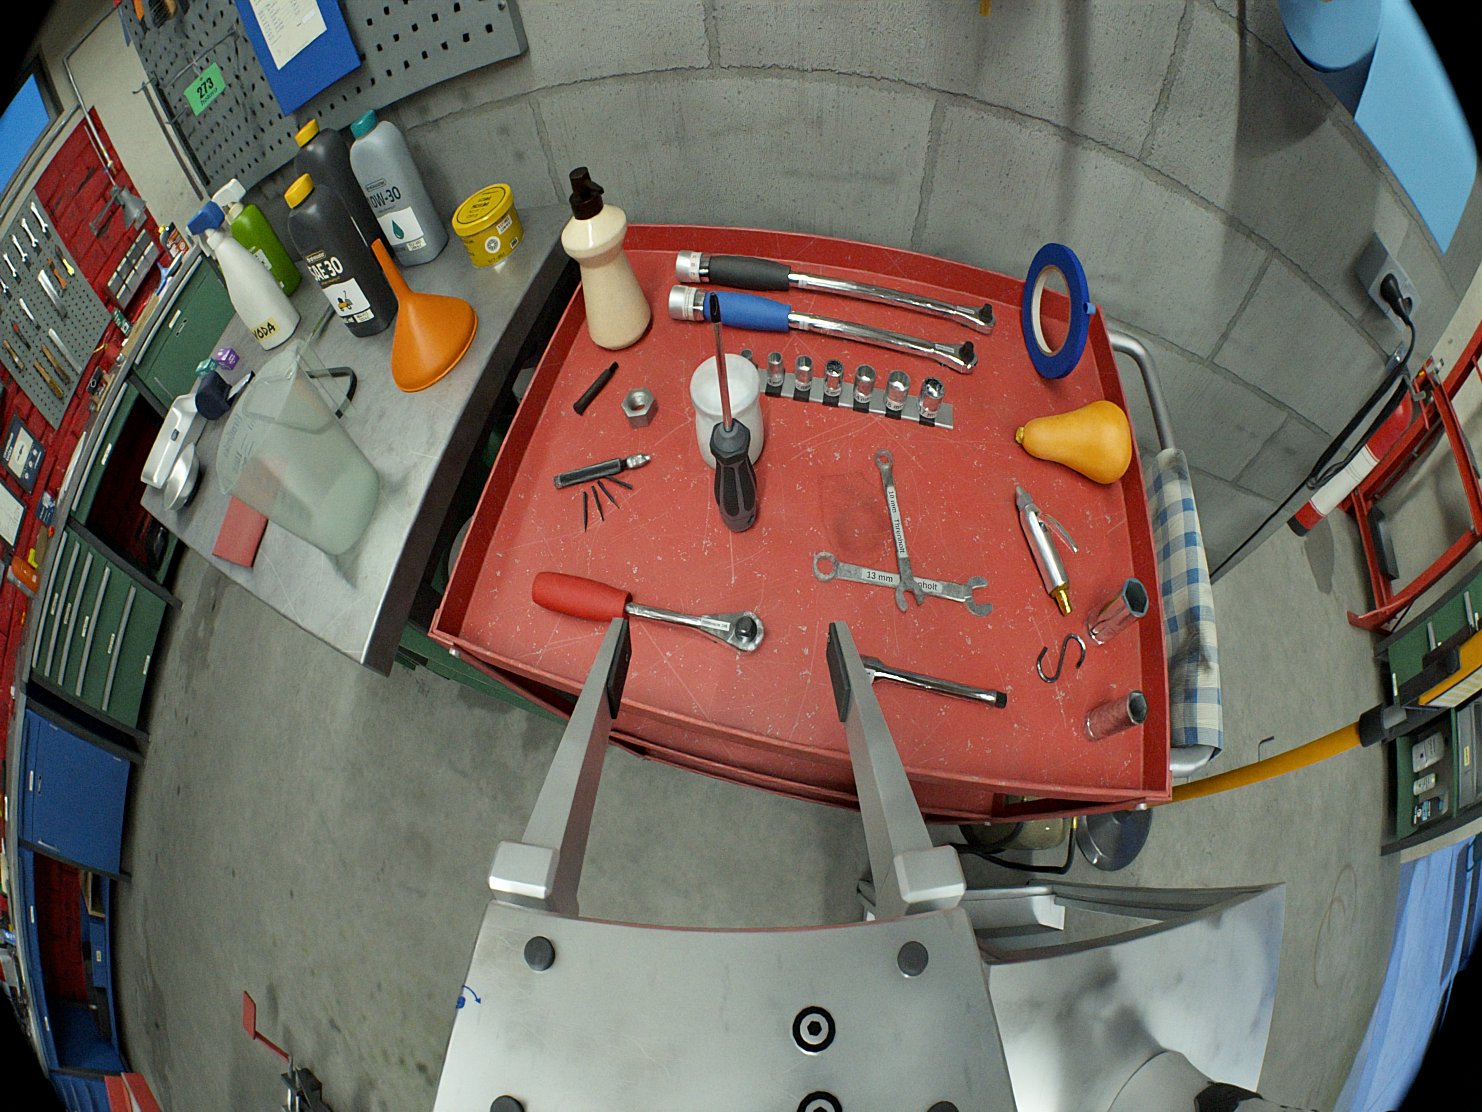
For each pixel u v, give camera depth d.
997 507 0.413
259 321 0.540
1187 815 0.891
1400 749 0.539
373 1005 0.871
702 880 1.016
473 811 1.101
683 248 0.581
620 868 1.037
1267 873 0.735
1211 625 0.306
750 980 0.074
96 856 0.654
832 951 0.078
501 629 0.408
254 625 1.377
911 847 0.104
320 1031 0.808
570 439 0.481
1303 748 0.387
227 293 1.462
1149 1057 0.240
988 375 0.472
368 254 0.474
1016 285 0.488
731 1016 0.069
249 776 1.138
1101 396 0.453
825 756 0.319
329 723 1.210
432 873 1.036
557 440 0.483
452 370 0.482
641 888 1.016
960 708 0.350
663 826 1.070
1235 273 0.363
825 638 0.383
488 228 0.511
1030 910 0.783
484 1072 0.055
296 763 1.159
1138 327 0.506
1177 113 0.278
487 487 0.426
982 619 0.375
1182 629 0.340
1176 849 0.864
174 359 1.229
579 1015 0.067
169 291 1.092
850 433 0.455
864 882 0.936
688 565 0.417
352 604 0.380
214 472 0.498
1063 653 0.351
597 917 0.992
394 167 0.462
